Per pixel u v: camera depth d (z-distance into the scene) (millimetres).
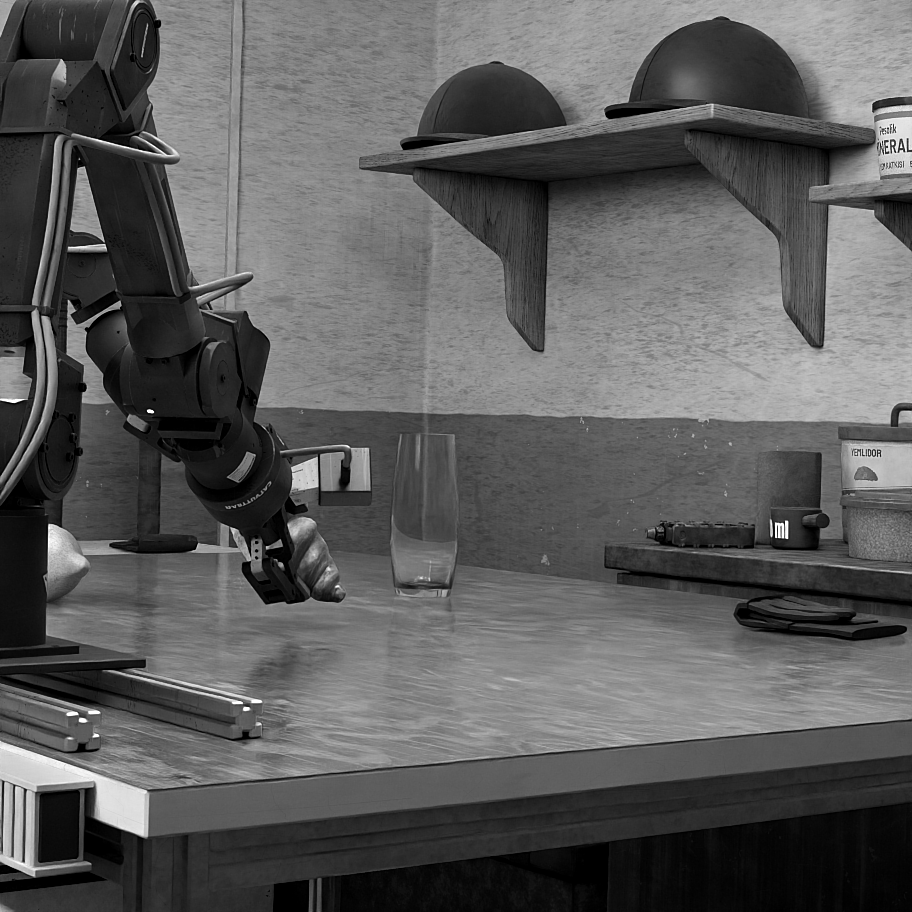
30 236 1261
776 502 2451
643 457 3126
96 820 996
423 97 3540
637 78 2755
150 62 1358
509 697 1312
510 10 3401
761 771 1189
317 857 1023
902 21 2734
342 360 3457
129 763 1025
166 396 1502
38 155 1272
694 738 1160
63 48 1332
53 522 2998
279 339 3382
